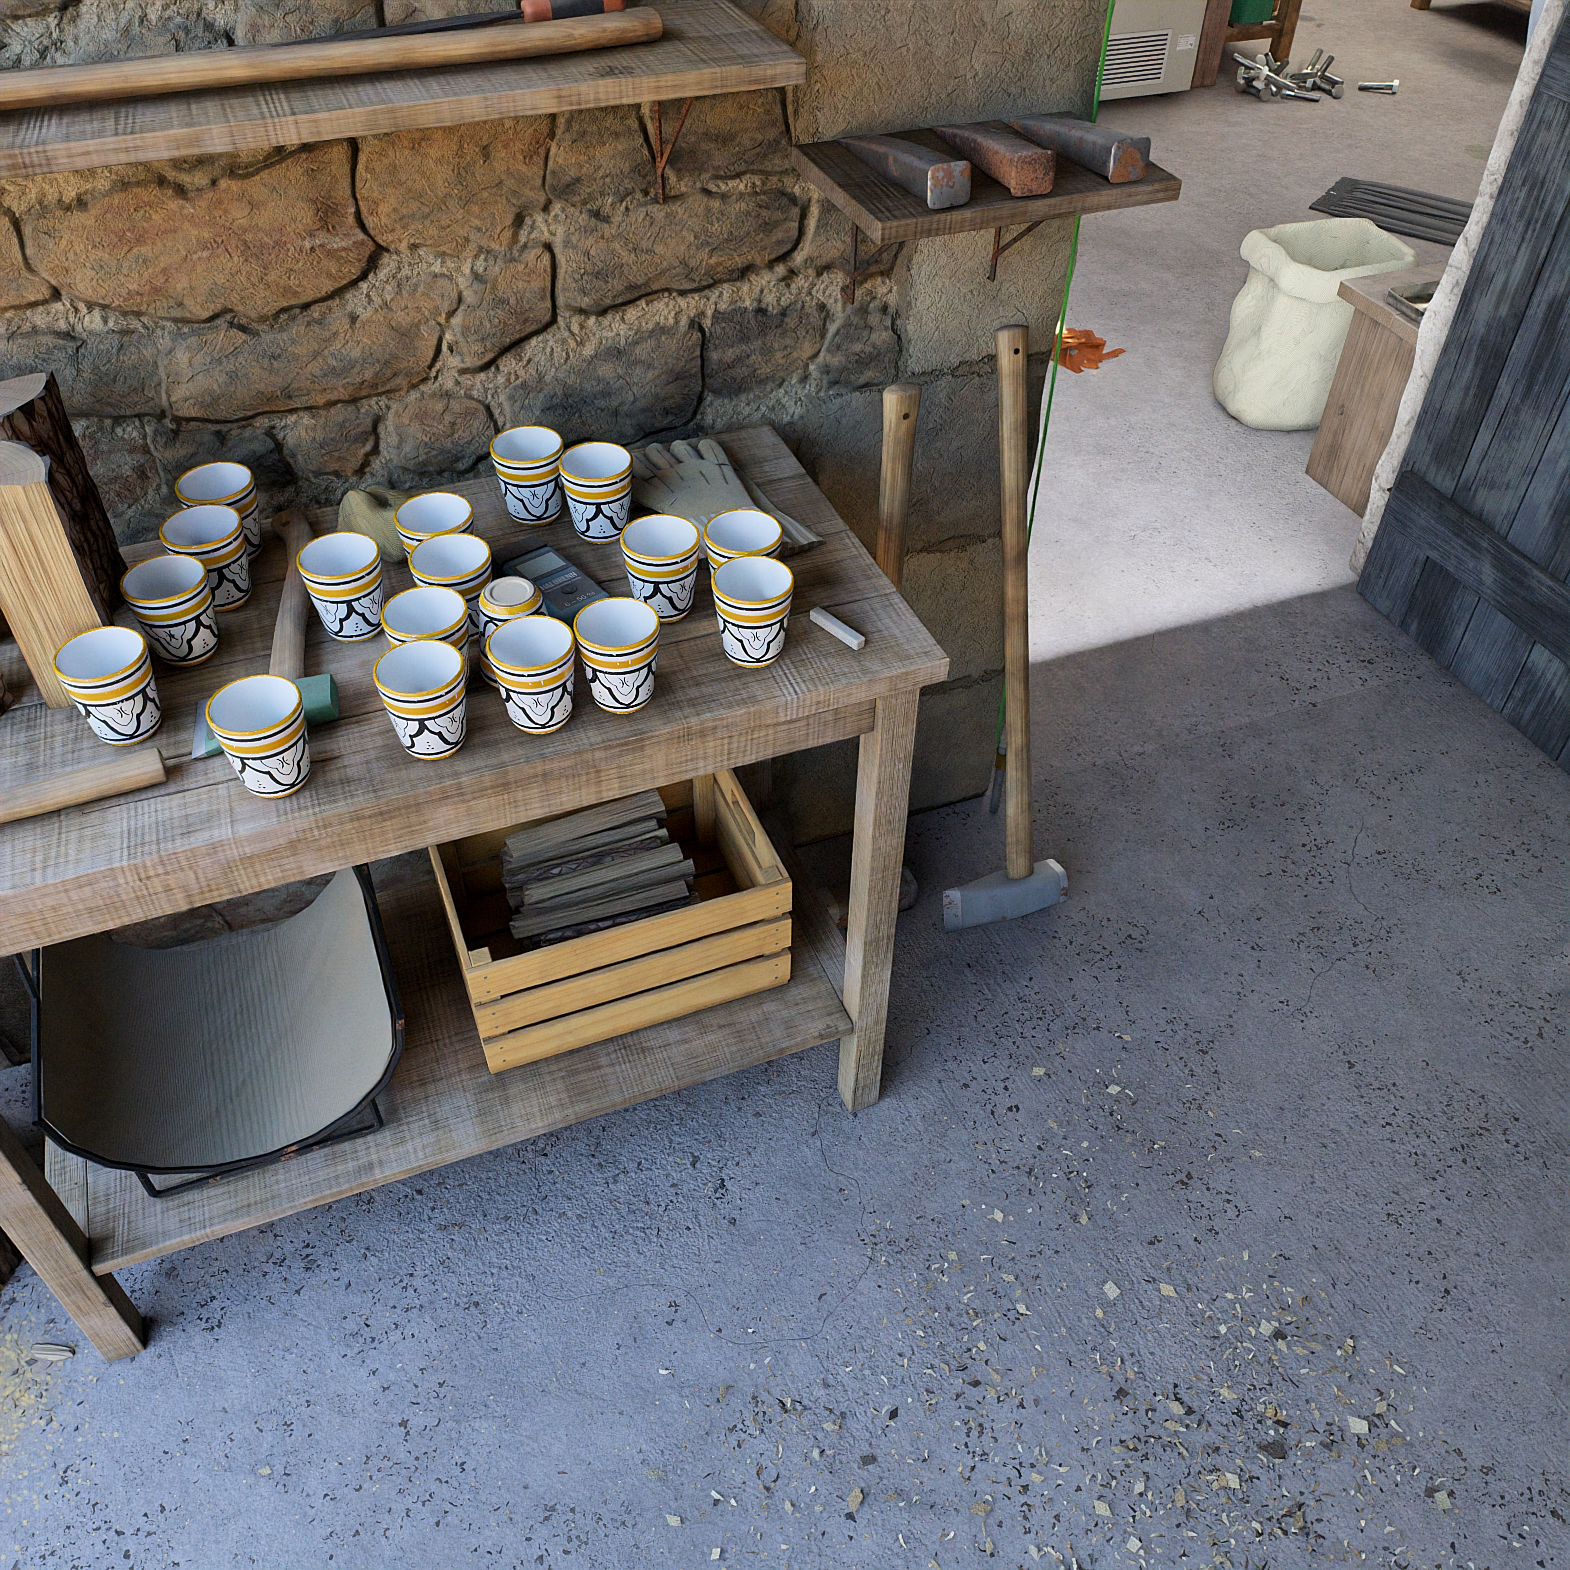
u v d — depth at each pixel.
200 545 1.330
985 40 1.498
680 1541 1.511
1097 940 2.141
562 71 1.190
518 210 1.447
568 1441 1.587
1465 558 2.479
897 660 1.356
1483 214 2.335
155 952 1.781
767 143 1.492
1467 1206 1.817
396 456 1.573
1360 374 2.913
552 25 1.192
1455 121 4.935
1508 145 2.257
